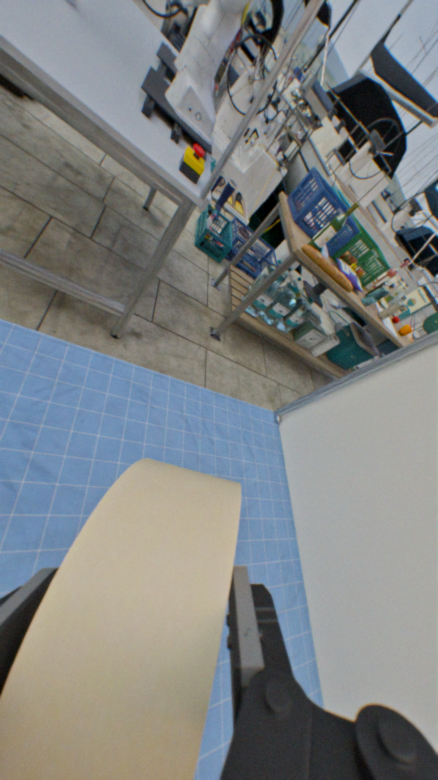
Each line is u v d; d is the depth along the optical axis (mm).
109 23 1041
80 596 72
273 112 4881
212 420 672
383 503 541
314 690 533
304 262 1497
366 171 6080
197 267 2312
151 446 539
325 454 676
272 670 54
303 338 2260
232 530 91
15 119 1720
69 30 805
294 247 1456
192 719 62
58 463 428
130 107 841
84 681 65
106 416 509
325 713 51
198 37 859
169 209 2438
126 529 85
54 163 1768
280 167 4455
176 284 2024
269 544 617
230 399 748
